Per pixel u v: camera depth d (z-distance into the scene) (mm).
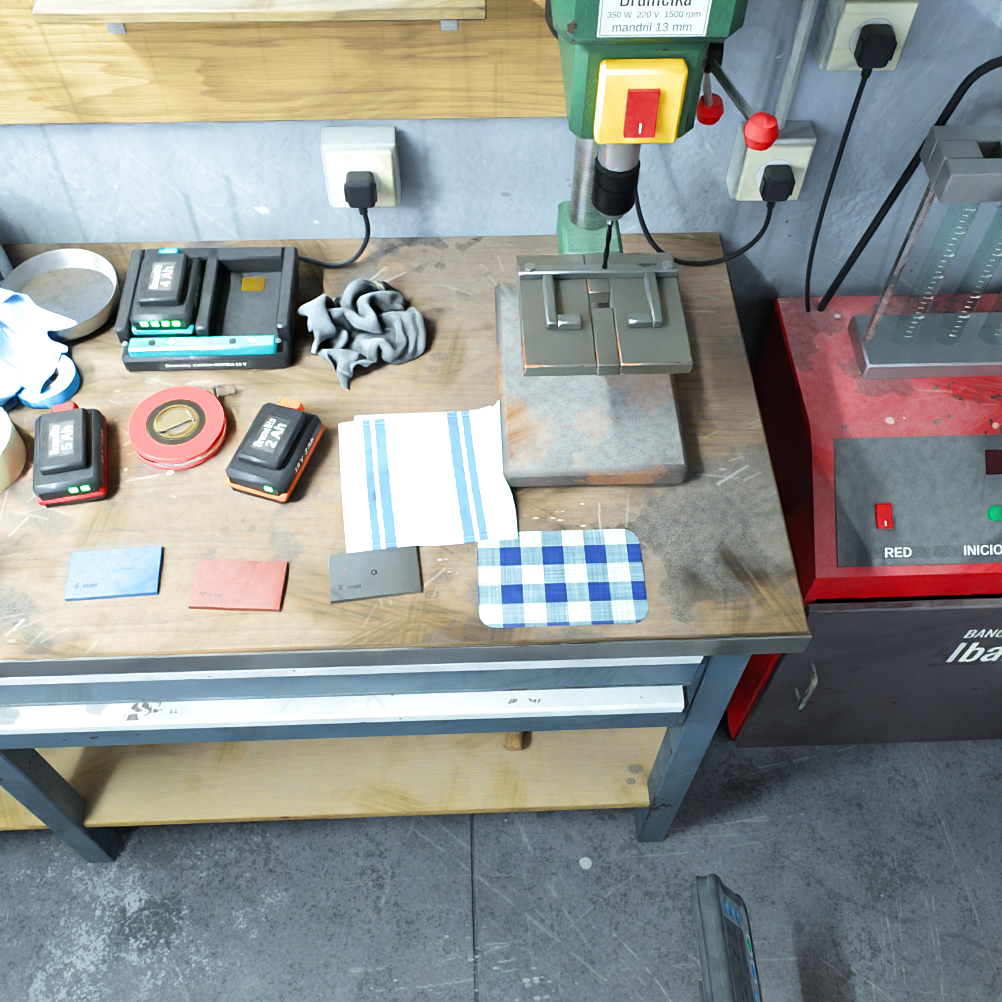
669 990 1764
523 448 1224
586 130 899
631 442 1231
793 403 1493
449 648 1120
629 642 1126
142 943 1793
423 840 1898
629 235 1482
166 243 1458
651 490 1236
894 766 1989
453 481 1235
